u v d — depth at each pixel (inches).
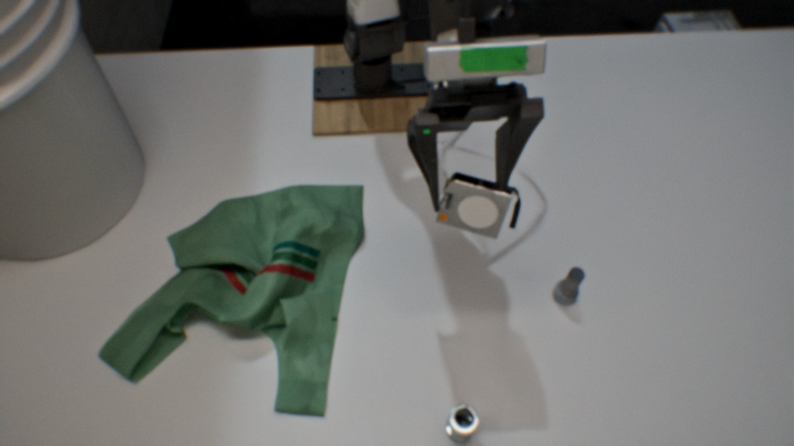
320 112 35.37
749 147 34.39
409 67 37.01
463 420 25.66
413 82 36.26
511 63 16.50
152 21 83.97
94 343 27.61
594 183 32.90
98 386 26.47
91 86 26.37
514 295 29.03
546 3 92.50
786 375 26.78
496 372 26.86
